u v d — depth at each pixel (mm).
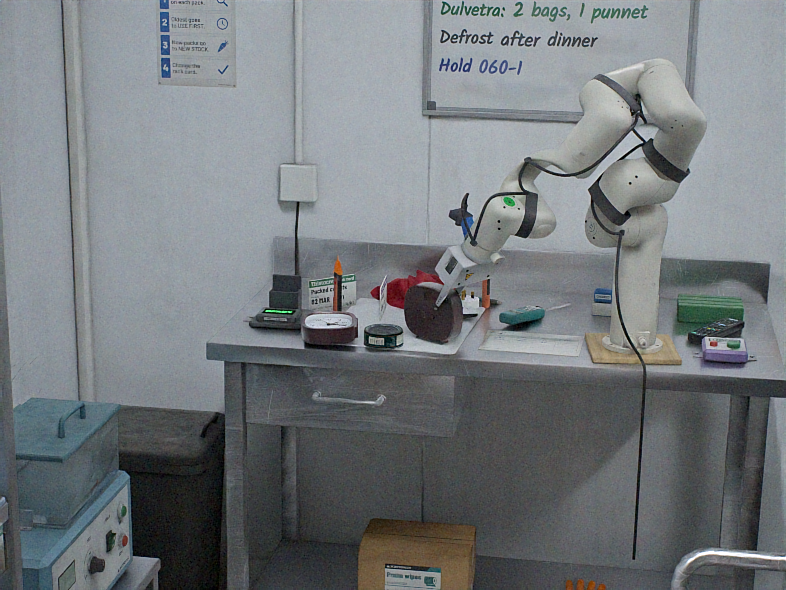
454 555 3382
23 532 2752
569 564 3667
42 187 3551
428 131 3559
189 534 3537
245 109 3621
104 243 3775
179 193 3706
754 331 3257
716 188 3476
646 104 2817
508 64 3475
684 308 3313
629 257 3019
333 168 3622
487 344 3127
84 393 3849
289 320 3214
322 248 3634
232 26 3573
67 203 3713
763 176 3450
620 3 3395
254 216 3688
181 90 3637
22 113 3412
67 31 3606
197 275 3754
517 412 3702
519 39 3455
